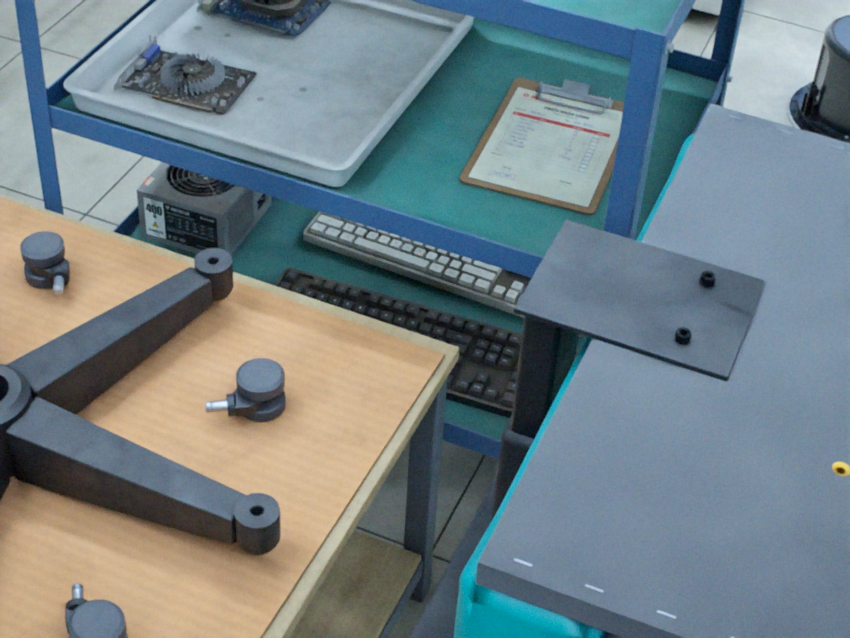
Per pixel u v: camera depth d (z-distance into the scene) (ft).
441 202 5.499
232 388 4.900
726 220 3.223
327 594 5.585
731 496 2.616
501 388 6.129
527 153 5.744
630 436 2.716
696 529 2.554
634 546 2.519
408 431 4.816
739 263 3.112
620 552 2.508
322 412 4.838
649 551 2.512
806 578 2.482
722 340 2.907
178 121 5.589
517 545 2.509
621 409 2.767
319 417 4.820
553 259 3.070
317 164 5.428
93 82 5.922
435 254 6.714
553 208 5.507
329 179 5.489
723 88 6.172
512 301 6.532
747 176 3.352
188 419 4.783
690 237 3.170
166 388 4.883
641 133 4.634
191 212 6.584
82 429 4.418
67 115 5.690
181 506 4.271
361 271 6.711
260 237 6.859
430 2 4.663
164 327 4.914
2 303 5.157
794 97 8.950
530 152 5.750
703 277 3.020
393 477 6.486
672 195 3.281
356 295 6.452
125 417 4.774
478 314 6.531
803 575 2.486
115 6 9.400
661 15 4.673
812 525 2.572
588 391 2.799
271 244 6.825
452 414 6.060
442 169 5.656
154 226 6.737
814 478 2.657
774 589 2.461
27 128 8.336
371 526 6.270
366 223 5.390
